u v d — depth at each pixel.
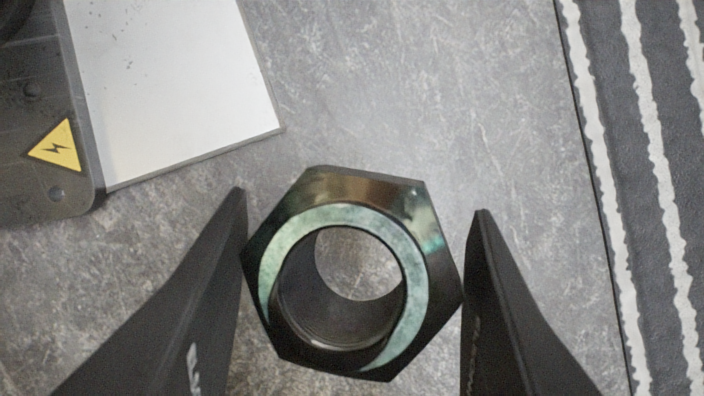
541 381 0.075
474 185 0.219
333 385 0.228
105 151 0.202
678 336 0.225
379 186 0.096
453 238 0.221
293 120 0.215
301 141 0.216
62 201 0.194
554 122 0.216
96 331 0.224
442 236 0.096
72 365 0.225
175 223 0.219
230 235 0.097
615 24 0.210
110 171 0.202
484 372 0.093
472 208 0.220
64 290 0.222
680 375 0.227
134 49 0.197
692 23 0.210
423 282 0.089
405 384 0.228
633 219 0.219
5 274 0.221
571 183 0.219
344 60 0.212
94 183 0.194
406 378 0.228
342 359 0.093
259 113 0.201
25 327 0.223
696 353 0.226
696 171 0.217
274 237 0.093
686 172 0.217
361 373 0.100
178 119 0.200
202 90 0.199
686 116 0.214
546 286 0.224
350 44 0.212
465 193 0.219
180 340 0.077
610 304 0.225
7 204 0.193
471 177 0.218
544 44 0.212
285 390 0.228
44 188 0.193
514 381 0.079
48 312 0.223
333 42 0.211
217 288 0.093
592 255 0.223
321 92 0.214
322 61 0.212
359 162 0.217
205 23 0.197
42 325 0.223
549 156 0.218
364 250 0.221
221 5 0.196
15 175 0.192
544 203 0.220
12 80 0.188
